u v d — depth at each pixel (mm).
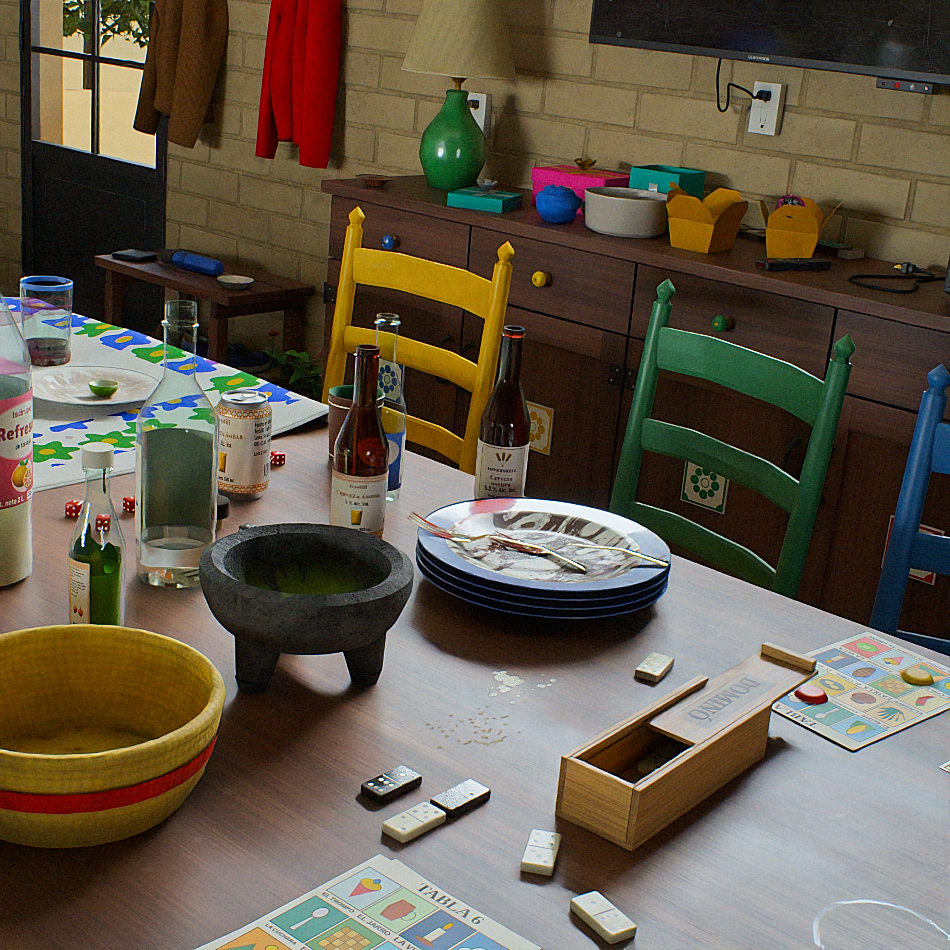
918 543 1874
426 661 1390
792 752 1280
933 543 1866
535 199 3617
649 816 1118
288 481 1841
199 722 1068
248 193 4666
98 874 1025
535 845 1093
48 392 2085
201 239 4865
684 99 3553
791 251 3153
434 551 1516
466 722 1282
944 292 2956
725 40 3360
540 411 3432
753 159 3459
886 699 1391
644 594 1505
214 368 2235
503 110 3930
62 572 1514
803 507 2005
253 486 1753
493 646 1434
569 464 3411
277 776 1170
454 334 3563
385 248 3617
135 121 4688
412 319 3659
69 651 1201
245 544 1358
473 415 2487
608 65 3679
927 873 1115
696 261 3054
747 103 3445
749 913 1047
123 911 988
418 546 1548
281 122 4312
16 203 5557
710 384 3105
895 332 2807
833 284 2933
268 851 1070
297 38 4203
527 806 1159
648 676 1390
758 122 3404
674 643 1476
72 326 2434
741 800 1195
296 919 990
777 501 2071
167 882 1023
